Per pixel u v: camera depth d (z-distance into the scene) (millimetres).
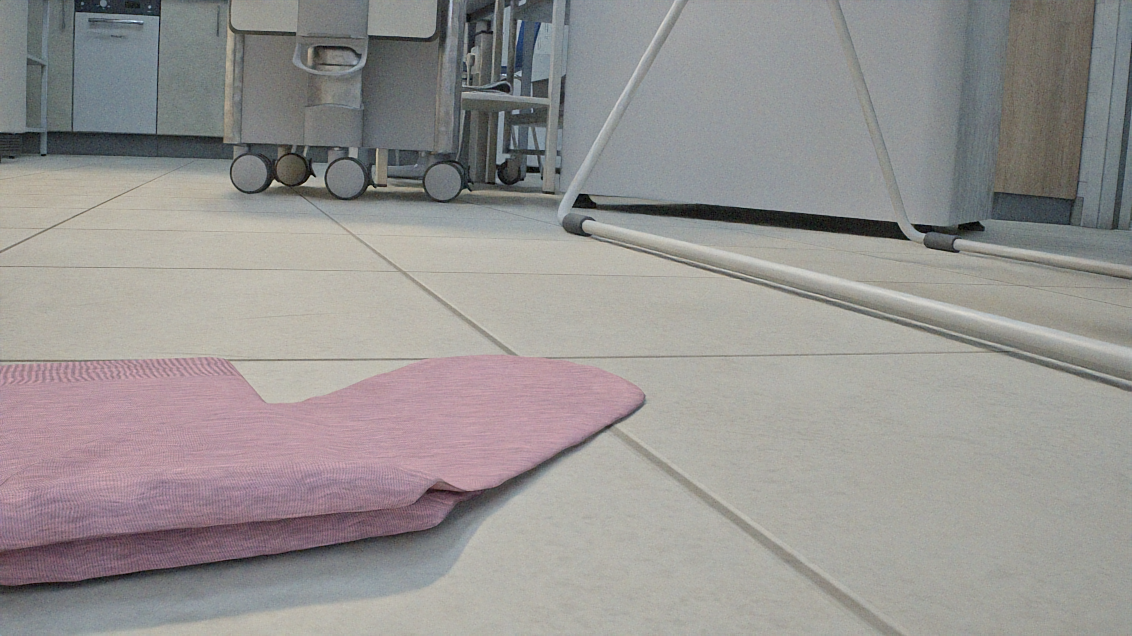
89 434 260
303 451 247
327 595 188
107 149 4983
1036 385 432
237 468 198
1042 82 2958
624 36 1689
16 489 179
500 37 2864
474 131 2973
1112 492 277
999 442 330
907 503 262
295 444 253
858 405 375
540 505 247
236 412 277
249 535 199
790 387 400
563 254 904
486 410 317
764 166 1588
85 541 183
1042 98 2969
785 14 1537
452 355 424
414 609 185
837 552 225
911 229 1373
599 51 1718
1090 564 221
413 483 211
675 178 1672
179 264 675
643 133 1693
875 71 1475
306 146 3466
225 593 184
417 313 528
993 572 215
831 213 1539
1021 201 3023
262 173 1667
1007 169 2968
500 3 2845
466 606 188
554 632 179
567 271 769
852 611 194
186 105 5018
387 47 1648
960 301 739
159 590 183
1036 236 2024
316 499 199
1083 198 3070
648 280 742
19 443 247
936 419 359
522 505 246
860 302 632
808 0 1515
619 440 310
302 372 374
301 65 1524
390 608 184
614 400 346
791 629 185
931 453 312
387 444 273
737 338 510
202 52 4995
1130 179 3017
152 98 4957
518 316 538
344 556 207
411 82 1662
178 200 1403
